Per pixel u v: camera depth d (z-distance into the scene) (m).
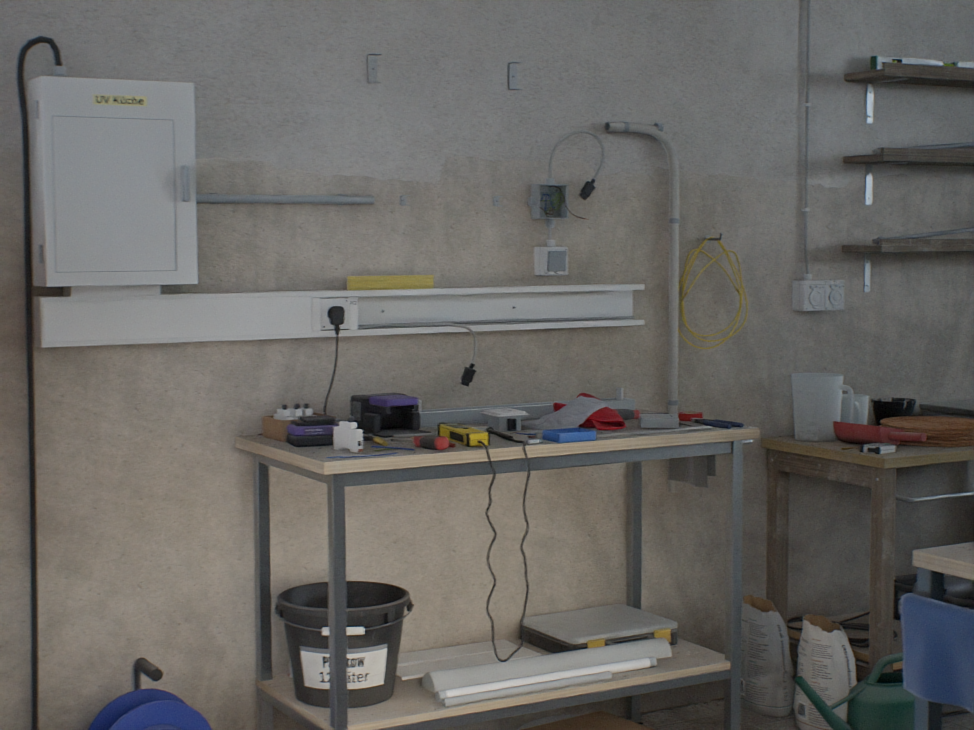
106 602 3.700
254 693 3.899
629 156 4.336
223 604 3.843
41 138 3.447
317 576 3.961
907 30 4.800
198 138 3.735
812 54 4.626
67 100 3.457
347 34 3.903
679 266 4.441
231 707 3.872
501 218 4.150
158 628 3.767
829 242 4.704
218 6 3.737
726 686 3.990
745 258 4.554
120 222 3.533
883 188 4.793
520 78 4.151
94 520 3.673
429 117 4.029
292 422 3.628
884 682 4.196
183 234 3.606
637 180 4.352
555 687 3.733
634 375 4.391
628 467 4.322
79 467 3.648
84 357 3.636
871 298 4.800
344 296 3.879
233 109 3.772
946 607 2.359
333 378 3.861
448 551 4.140
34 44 3.491
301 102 3.856
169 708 3.553
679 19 4.386
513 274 4.179
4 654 3.593
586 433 3.679
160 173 3.570
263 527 3.788
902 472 4.911
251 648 3.887
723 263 4.516
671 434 3.801
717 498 4.563
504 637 4.242
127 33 3.636
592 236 4.292
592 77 4.260
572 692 3.743
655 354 4.421
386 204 3.984
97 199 3.504
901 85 4.803
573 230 4.261
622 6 4.292
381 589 3.793
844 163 4.714
